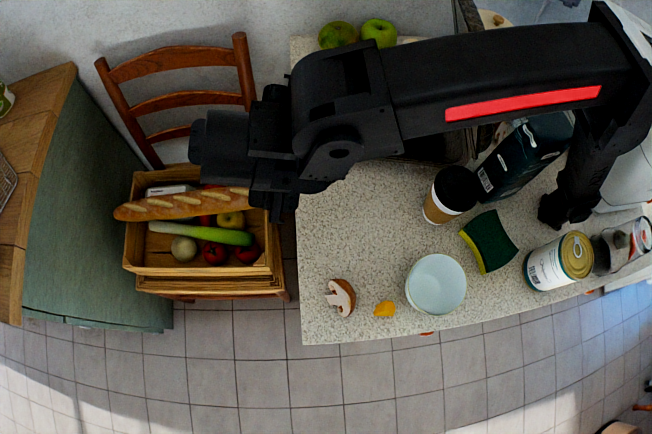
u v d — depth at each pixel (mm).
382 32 580
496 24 508
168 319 1177
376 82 191
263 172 255
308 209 510
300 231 497
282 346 1206
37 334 1125
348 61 212
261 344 1207
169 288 846
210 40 655
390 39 588
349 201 517
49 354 1095
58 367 1076
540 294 459
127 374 1114
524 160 382
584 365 1122
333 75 204
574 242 384
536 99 180
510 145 404
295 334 1227
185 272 805
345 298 428
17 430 856
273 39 676
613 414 967
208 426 1056
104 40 585
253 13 602
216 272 808
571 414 1021
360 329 443
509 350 1188
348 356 1196
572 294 456
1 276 398
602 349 1144
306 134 206
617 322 1194
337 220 505
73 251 642
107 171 833
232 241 814
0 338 1072
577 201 381
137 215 760
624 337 1153
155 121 899
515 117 199
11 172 482
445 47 189
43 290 505
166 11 558
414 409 1105
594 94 168
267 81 803
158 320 1084
